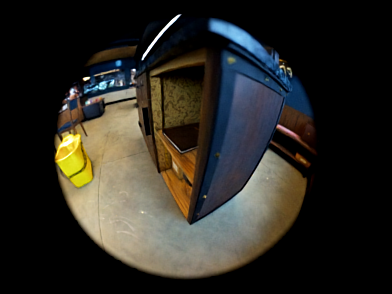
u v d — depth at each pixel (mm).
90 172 857
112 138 1593
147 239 523
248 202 782
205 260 418
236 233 566
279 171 1078
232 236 550
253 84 185
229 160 305
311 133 802
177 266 381
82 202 609
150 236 546
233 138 250
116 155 1236
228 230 595
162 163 877
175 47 140
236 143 272
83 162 747
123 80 5900
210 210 589
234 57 122
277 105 328
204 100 183
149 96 550
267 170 1107
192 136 586
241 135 265
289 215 568
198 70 483
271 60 139
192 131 637
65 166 546
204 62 155
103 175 937
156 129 688
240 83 165
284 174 1025
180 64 211
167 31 2396
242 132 260
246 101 202
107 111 3236
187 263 402
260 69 163
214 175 305
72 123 1119
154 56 239
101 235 444
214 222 660
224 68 126
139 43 2763
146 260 389
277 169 1112
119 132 1780
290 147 1310
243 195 849
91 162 1068
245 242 491
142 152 1327
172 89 592
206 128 203
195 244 521
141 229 578
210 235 575
